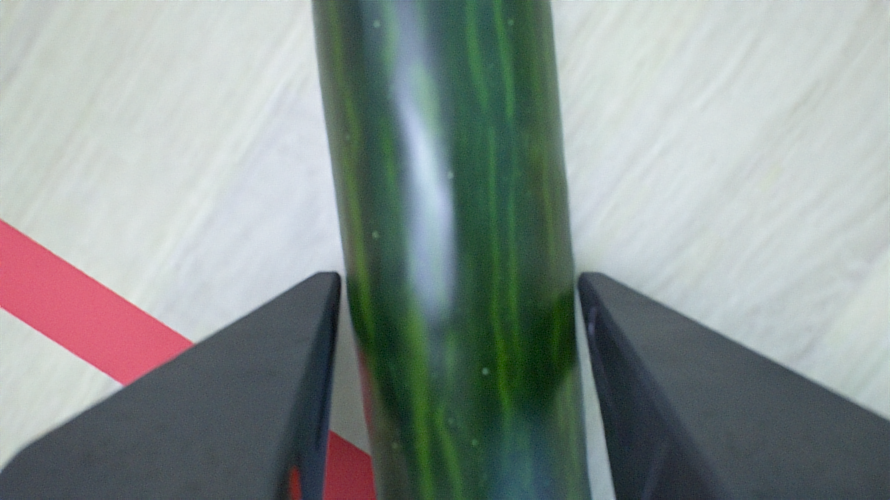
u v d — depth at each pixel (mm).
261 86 127
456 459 94
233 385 77
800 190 128
